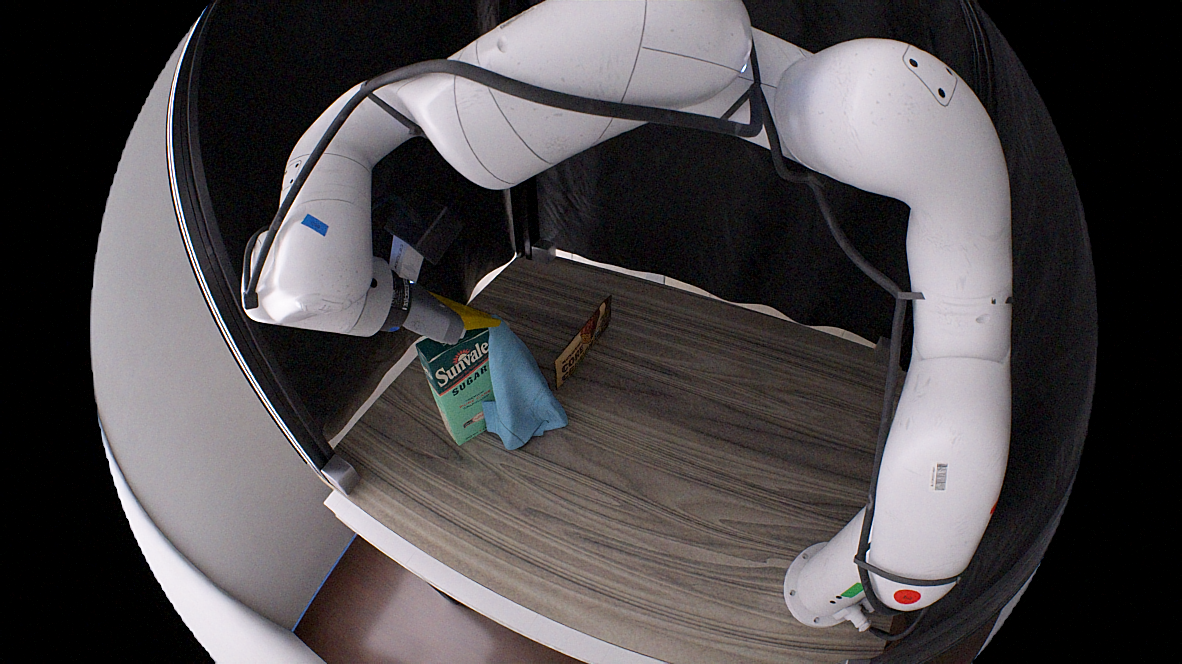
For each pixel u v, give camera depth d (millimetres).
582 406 684
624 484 585
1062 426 178
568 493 575
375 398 1177
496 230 893
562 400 693
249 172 368
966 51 345
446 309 427
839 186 639
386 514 533
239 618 512
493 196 843
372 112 254
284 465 871
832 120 163
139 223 356
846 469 585
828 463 595
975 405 162
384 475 579
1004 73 259
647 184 810
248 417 748
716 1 149
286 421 463
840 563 364
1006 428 151
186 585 319
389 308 375
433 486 573
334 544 1078
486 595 465
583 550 514
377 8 419
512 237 960
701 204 794
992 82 317
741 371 737
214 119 278
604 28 161
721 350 774
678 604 457
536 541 522
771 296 850
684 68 171
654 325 821
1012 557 191
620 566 498
